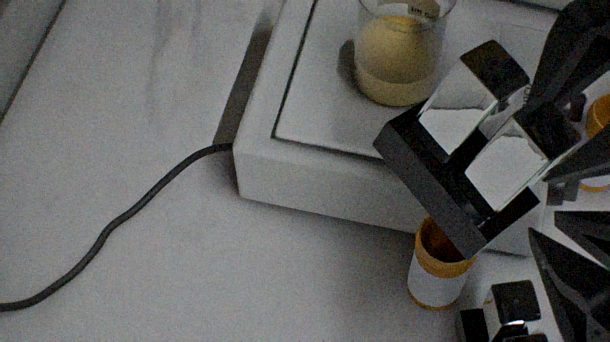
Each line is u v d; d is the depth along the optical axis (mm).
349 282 653
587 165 389
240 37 789
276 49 666
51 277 656
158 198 695
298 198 657
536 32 675
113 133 731
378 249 668
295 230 678
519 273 655
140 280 655
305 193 647
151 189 691
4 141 727
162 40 788
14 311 640
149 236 676
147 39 789
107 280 655
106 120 738
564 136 400
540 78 413
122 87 758
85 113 743
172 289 650
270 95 642
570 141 399
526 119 397
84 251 668
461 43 653
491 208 434
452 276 583
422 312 638
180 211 688
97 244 664
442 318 635
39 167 712
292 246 670
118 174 708
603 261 390
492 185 426
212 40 787
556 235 673
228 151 719
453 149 438
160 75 765
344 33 659
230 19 801
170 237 675
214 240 673
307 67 641
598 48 416
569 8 389
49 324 634
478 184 434
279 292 649
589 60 417
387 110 618
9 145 725
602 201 689
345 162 608
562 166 406
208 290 650
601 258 390
